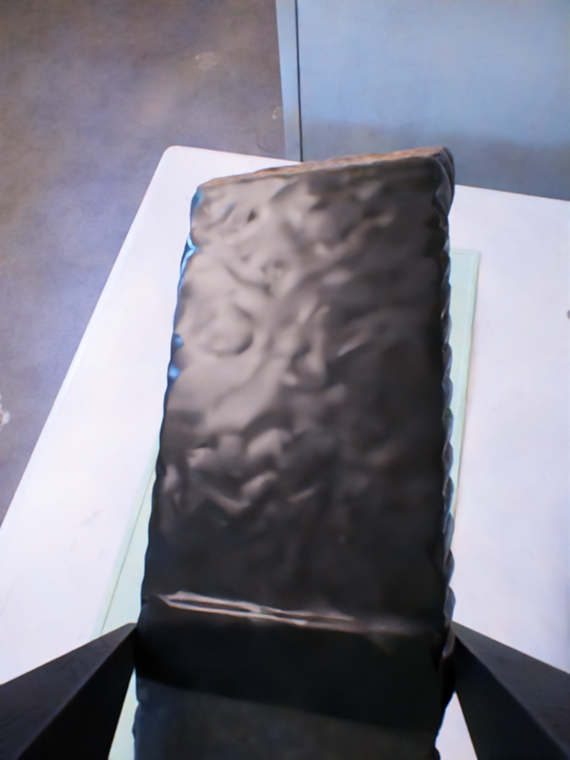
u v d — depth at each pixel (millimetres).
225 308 123
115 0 2001
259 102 1726
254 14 1910
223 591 107
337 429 108
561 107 476
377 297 113
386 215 117
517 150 530
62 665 90
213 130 1689
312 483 107
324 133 571
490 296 421
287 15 464
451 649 94
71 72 1849
